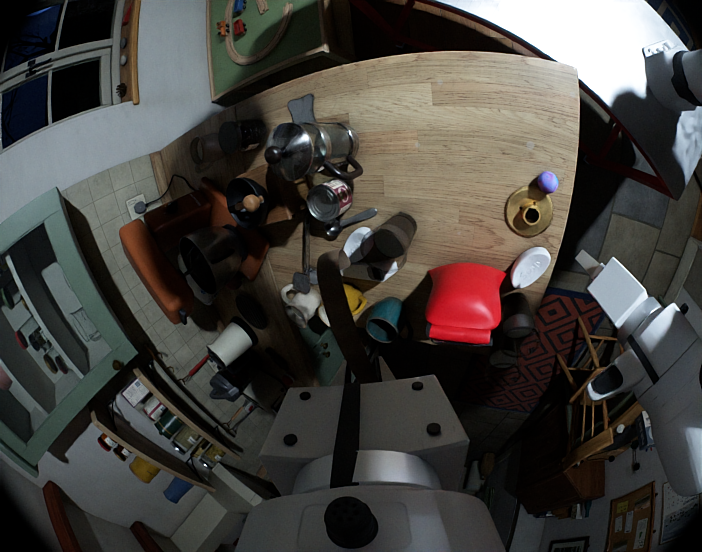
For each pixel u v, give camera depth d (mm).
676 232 517
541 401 1625
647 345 90
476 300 317
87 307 370
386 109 354
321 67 945
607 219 812
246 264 712
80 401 300
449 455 71
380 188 440
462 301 325
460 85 282
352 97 363
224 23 566
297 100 400
